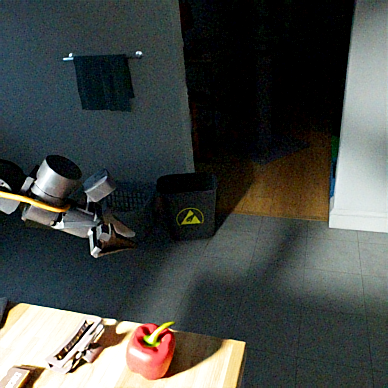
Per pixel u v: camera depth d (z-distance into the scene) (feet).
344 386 5.074
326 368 5.322
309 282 6.809
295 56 22.136
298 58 22.145
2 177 1.971
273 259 7.428
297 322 6.055
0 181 1.958
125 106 7.834
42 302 6.866
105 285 7.134
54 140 9.115
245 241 7.996
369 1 6.086
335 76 19.539
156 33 7.234
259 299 6.542
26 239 8.663
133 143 8.564
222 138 13.192
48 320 2.479
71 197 8.404
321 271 7.034
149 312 6.469
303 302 6.410
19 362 2.213
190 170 8.736
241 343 2.214
